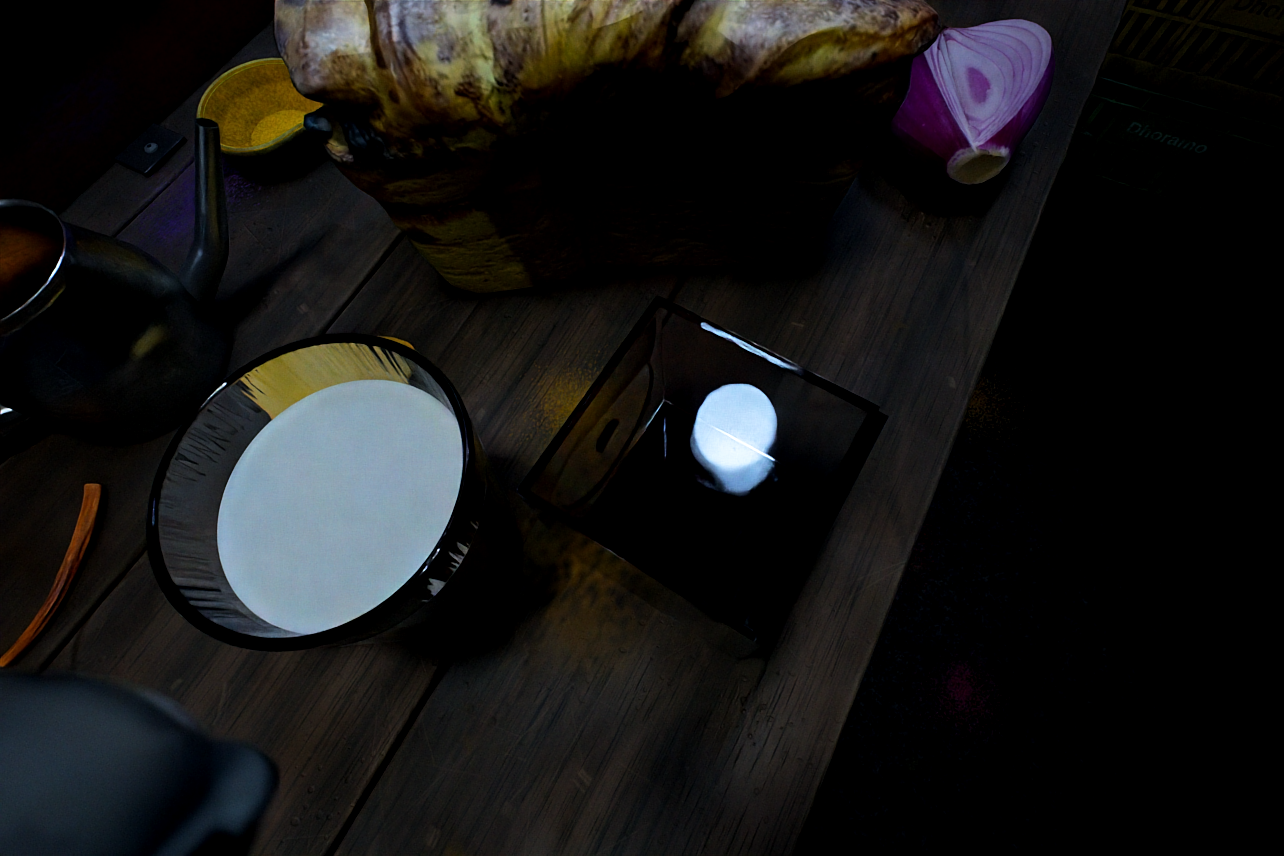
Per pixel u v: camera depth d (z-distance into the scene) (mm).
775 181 239
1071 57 336
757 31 175
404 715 229
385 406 183
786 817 210
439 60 179
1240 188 1178
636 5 170
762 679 227
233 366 290
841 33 177
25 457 277
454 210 238
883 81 195
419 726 227
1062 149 312
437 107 186
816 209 254
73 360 232
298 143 319
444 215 239
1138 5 941
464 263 267
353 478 175
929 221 300
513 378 279
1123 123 1080
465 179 221
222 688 236
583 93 187
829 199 250
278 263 311
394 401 184
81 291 229
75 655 243
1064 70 332
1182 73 982
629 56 177
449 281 284
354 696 232
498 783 218
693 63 183
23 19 288
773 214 258
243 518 172
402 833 214
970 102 269
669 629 235
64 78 310
